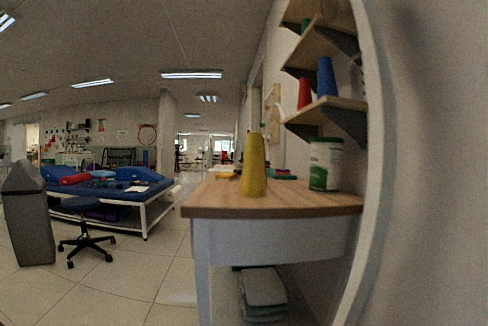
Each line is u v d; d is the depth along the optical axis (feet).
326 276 2.081
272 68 5.407
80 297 2.473
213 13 5.619
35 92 9.638
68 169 7.463
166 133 15.121
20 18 2.428
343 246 1.541
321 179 1.750
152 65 9.758
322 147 1.735
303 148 3.189
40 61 6.065
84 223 4.153
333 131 2.210
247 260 1.483
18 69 5.670
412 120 1.017
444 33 0.547
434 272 0.680
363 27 0.873
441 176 0.770
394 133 0.860
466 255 0.473
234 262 1.477
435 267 0.685
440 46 0.622
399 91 1.113
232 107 20.684
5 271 1.825
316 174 1.789
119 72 10.115
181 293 3.411
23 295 1.630
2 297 1.131
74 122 16.137
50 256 3.070
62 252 3.773
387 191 0.876
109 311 2.414
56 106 15.201
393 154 0.866
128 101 16.511
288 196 1.656
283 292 2.018
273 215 1.307
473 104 0.485
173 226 7.194
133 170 7.798
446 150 0.731
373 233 0.888
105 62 8.447
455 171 0.659
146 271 4.011
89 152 10.702
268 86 6.004
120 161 16.809
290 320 1.941
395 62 1.093
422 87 0.877
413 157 1.024
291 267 3.362
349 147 1.874
